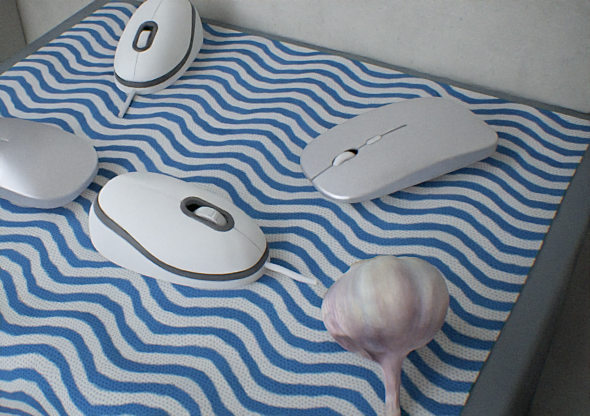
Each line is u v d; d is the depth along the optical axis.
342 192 0.425
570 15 0.456
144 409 0.340
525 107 0.486
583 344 0.589
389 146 0.433
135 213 0.399
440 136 0.435
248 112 0.510
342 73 0.535
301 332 0.368
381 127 0.446
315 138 0.461
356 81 0.526
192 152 0.483
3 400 0.388
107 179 0.470
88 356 0.365
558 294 0.374
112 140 0.500
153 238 0.393
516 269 0.386
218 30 0.597
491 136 0.444
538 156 0.450
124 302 0.393
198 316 0.382
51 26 0.750
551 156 0.448
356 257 0.402
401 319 0.315
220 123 0.502
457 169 0.447
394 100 0.505
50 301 0.398
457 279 0.384
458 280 0.384
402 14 0.521
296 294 0.386
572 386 0.620
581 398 0.622
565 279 0.382
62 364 0.363
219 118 0.507
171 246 0.390
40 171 0.449
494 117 0.482
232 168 0.467
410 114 0.451
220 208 0.400
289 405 0.338
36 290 0.404
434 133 0.436
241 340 0.368
